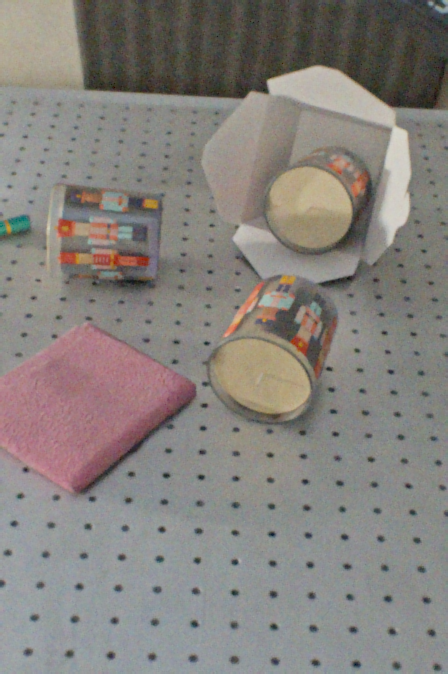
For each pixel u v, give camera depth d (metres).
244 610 0.672
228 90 1.694
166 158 1.094
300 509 0.740
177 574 0.691
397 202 0.885
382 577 0.699
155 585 0.683
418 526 0.734
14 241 0.965
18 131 1.119
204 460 0.770
